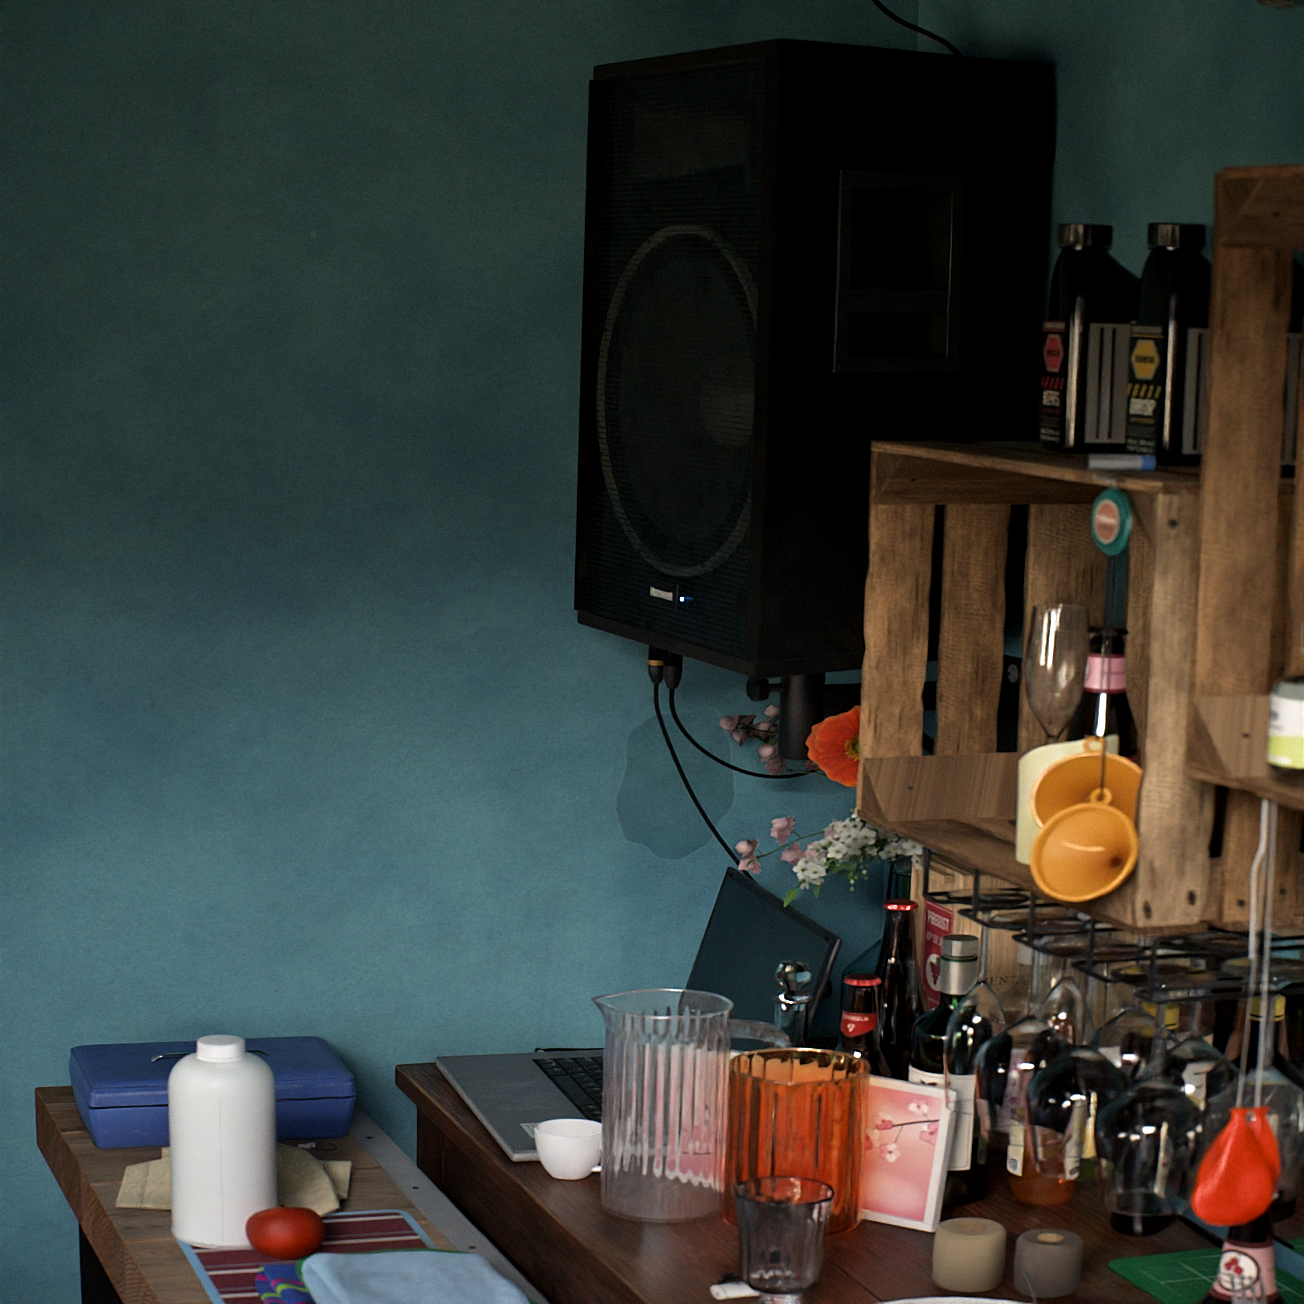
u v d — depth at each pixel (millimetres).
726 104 2849
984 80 2795
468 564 3131
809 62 2641
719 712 3244
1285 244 2021
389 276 3053
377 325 3058
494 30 3042
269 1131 2568
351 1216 2670
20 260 2936
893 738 2609
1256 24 2536
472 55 3039
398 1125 3212
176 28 2943
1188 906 2162
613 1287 2519
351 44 2999
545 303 3108
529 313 3105
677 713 3230
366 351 3059
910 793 2587
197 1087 2537
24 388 2959
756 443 2683
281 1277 2452
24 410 2963
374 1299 2373
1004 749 3036
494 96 3054
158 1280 2485
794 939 2967
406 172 3040
